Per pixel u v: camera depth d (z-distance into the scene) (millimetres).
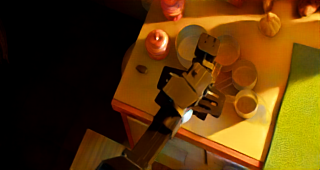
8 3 3052
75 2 3026
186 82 1550
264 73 1866
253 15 1923
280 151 1790
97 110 2858
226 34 1912
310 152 1783
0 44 2902
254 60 1881
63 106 2876
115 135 2817
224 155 1820
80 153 1915
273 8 1925
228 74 1874
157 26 1937
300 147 1790
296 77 1850
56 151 2817
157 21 1942
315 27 1897
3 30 2881
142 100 1871
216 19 1929
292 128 1807
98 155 1909
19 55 2967
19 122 2870
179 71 1694
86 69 2920
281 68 1867
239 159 1799
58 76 2921
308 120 1811
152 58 1905
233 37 1868
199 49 1670
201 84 1560
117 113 2847
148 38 1876
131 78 1894
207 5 1945
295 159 1781
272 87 1852
